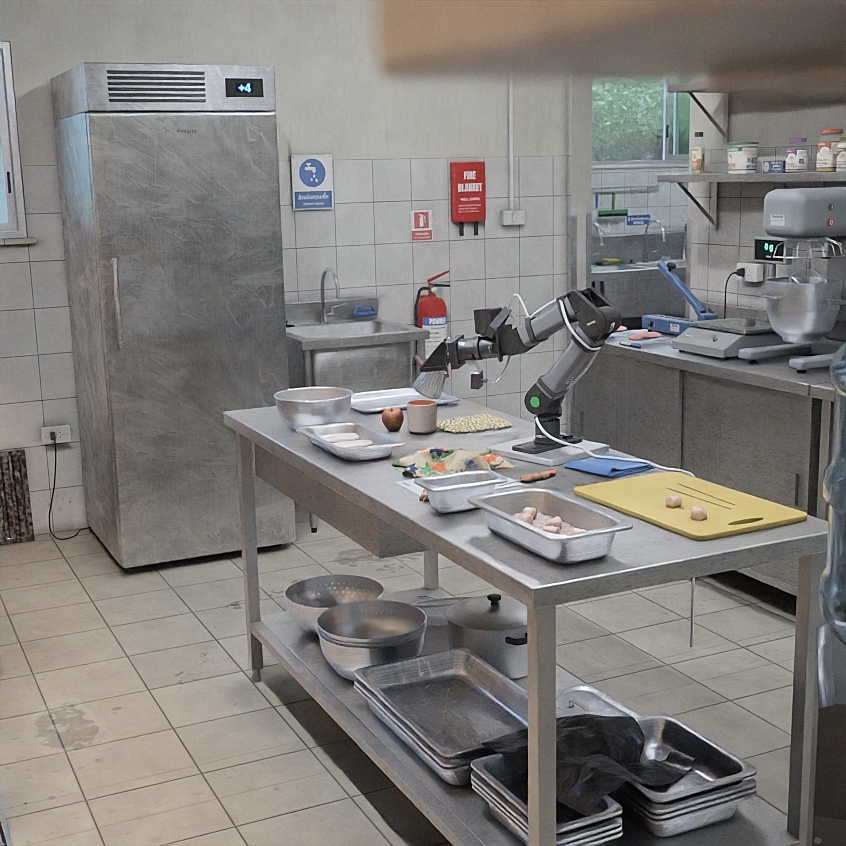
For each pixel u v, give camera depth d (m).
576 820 2.328
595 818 2.335
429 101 5.835
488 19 0.175
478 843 2.466
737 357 4.412
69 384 5.338
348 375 5.298
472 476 2.558
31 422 5.296
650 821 2.419
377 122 5.740
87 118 4.427
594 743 2.599
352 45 5.621
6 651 4.064
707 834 2.479
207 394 4.785
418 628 3.240
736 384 4.224
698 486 2.604
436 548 2.360
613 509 2.488
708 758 2.626
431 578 3.965
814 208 3.996
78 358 5.162
